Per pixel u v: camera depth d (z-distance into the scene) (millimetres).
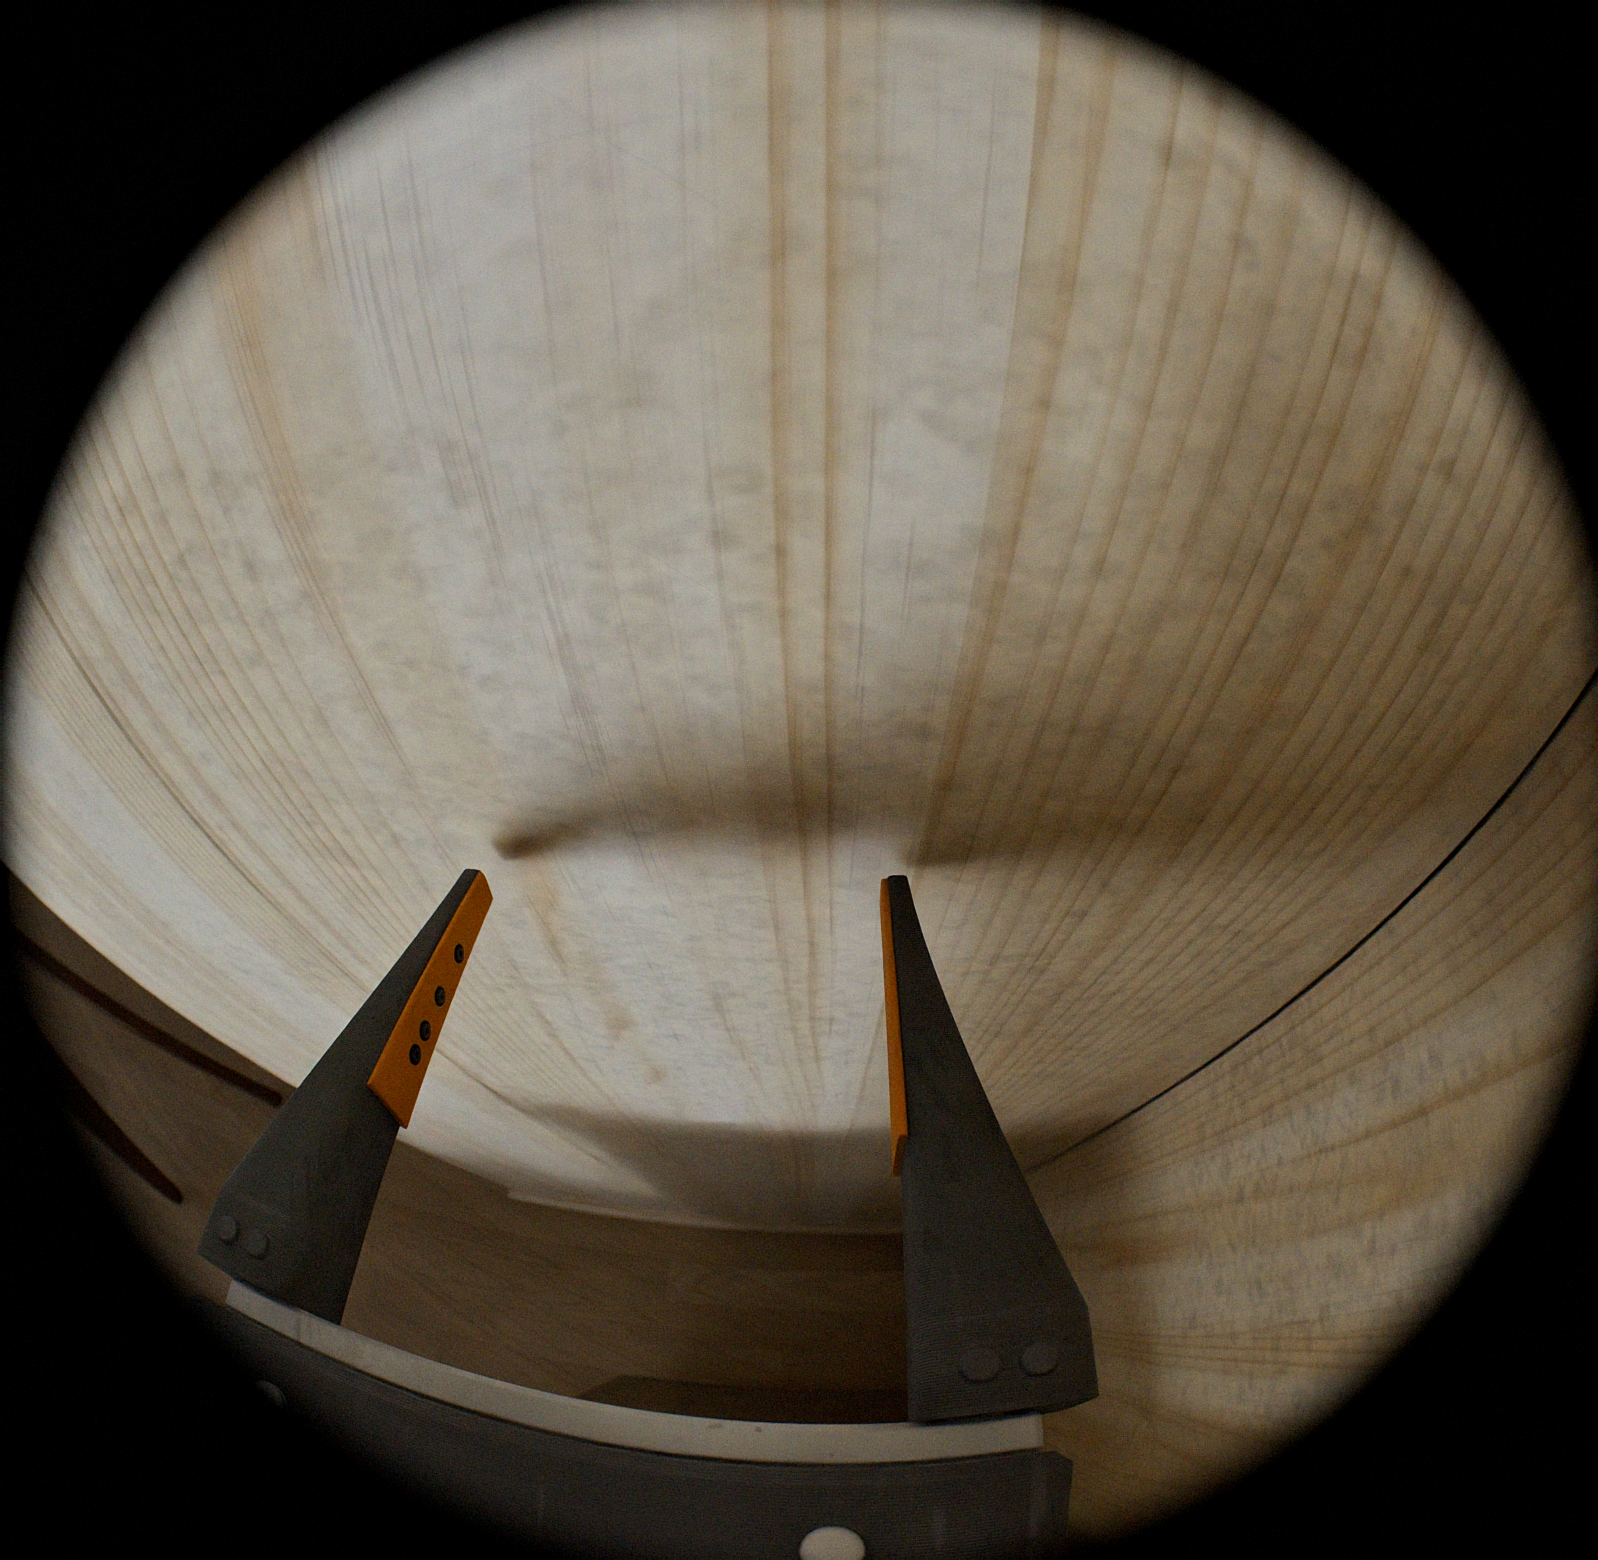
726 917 159
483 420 70
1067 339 62
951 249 55
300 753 118
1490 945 118
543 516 81
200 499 72
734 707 107
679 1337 845
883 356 65
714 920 160
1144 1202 298
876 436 73
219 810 136
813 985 187
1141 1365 249
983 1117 86
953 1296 64
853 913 156
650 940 170
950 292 59
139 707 106
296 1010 266
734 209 53
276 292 51
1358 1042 169
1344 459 66
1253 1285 187
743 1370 814
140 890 184
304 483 73
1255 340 57
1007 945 167
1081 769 116
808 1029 216
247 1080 944
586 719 110
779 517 82
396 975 107
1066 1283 64
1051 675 100
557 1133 413
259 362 58
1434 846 134
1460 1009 125
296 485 73
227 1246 57
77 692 101
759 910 156
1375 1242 132
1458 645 86
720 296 60
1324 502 72
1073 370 65
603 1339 832
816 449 75
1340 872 143
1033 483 76
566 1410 54
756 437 73
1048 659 98
